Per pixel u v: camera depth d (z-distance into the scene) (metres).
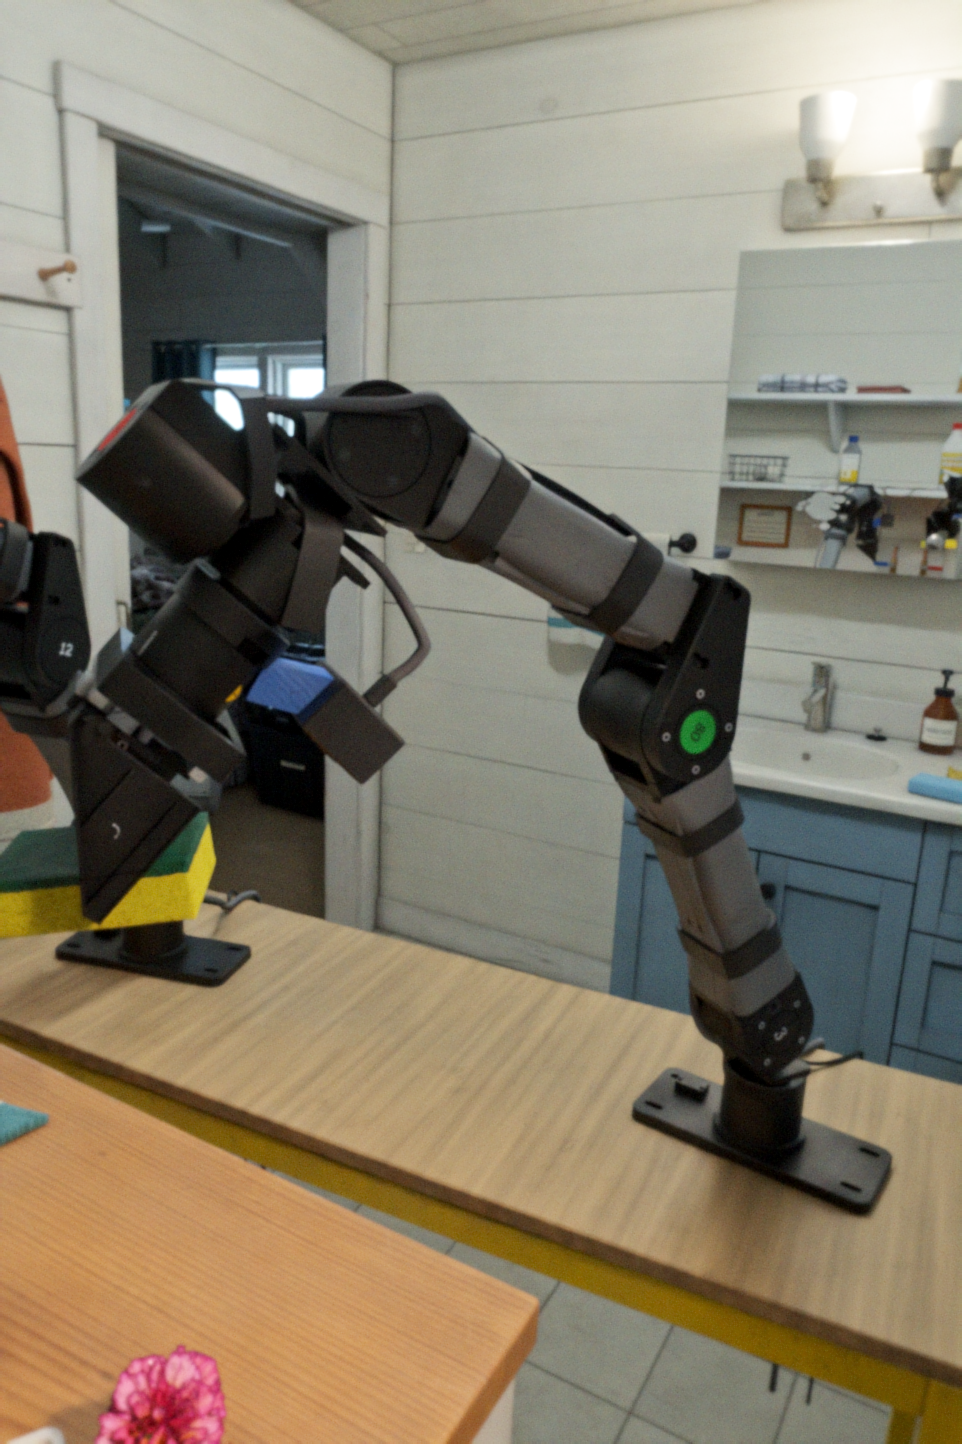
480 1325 0.580
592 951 2.756
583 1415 1.517
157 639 0.484
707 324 2.295
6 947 1.041
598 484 2.496
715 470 2.349
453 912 2.964
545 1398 1.543
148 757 0.471
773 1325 0.637
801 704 2.169
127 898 0.486
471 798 2.857
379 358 2.662
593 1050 0.902
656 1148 0.774
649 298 2.348
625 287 2.371
